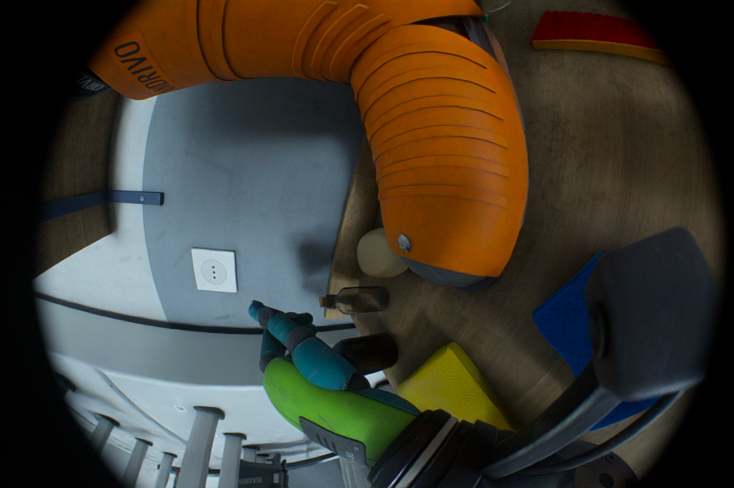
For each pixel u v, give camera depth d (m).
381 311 0.276
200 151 0.154
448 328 0.168
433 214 0.087
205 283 0.216
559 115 0.074
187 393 0.121
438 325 0.179
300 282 0.322
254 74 0.060
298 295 0.330
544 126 0.089
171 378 0.111
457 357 0.137
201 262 0.204
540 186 0.101
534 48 0.067
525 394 0.085
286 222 0.270
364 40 0.052
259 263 0.269
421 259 0.105
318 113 0.223
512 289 0.118
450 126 0.065
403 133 0.081
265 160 0.215
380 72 0.067
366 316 0.316
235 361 0.210
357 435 0.053
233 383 0.173
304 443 0.377
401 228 0.110
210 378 0.157
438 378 0.146
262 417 0.220
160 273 0.164
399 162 0.092
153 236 0.144
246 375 0.198
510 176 0.067
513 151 0.064
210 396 0.146
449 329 0.166
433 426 0.051
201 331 0.236
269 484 0.155
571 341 0.057
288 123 0.208
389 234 0.128
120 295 0.107
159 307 0.171
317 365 0.079
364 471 0.294
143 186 0.111
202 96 0.118
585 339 0.050
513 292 0.117
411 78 0.060
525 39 0.069
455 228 0.083
